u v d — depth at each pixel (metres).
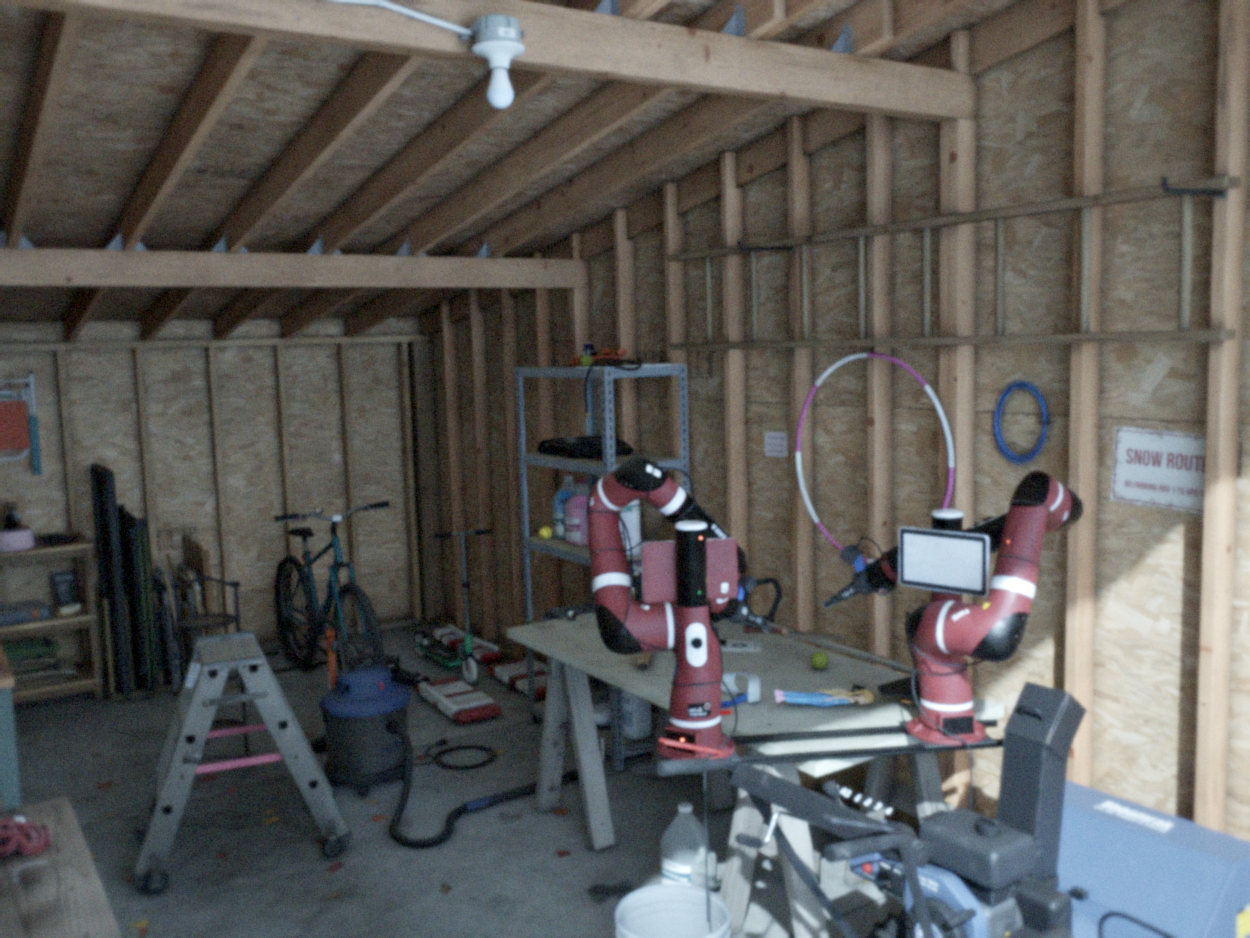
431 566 7.373
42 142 3.147
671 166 4.586
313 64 3.167
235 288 5.884
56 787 4.760
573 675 4.087
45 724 5.586
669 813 4.321
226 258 4.592
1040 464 3.426
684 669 2.871
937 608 2.857
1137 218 3.093
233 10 2.259
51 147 3.568
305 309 6.395
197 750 3.842
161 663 5.879
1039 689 2.857
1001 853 2.471
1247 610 2.927
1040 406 3.388
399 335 7.269
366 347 7.152
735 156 4.468
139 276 4.414
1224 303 2.823
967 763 3.738
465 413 6.927
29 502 6.155
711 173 4.607
